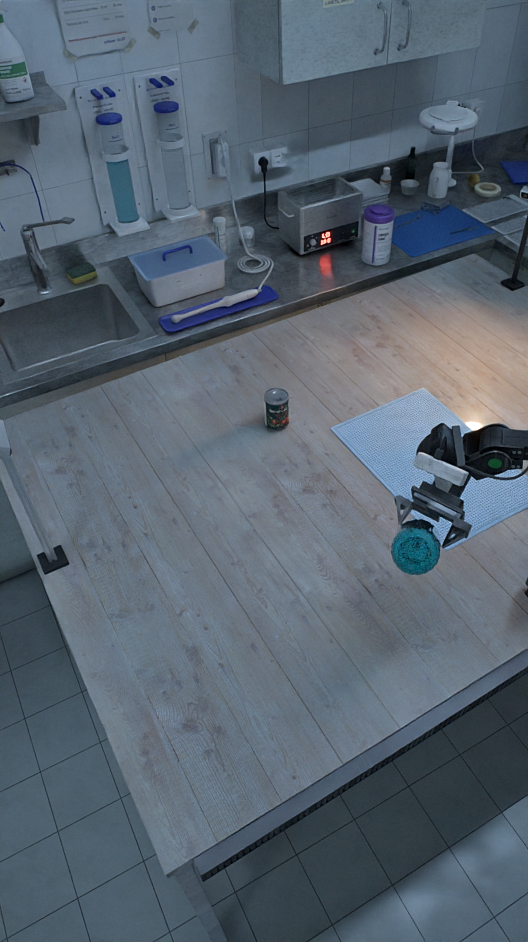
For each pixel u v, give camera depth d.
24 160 2.173
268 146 2.534
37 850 1.956
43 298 2.344
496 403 1.909
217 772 1.225
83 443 1.834
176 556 1.565
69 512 1.665
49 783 2.088
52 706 2.262
